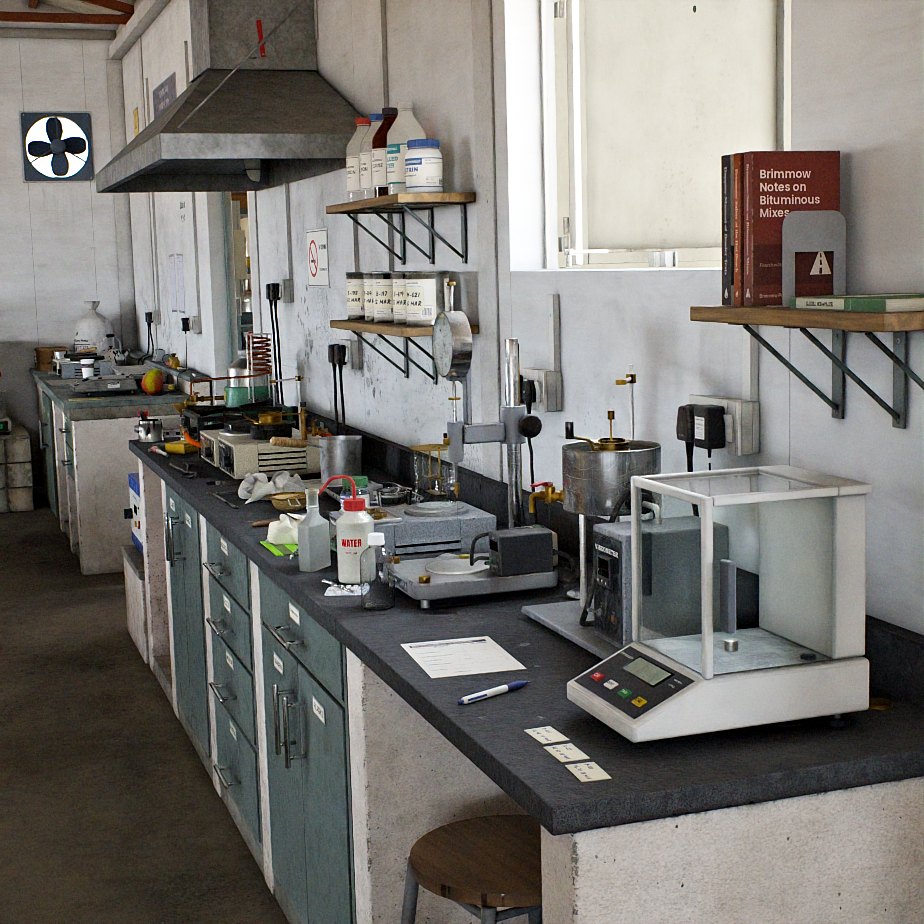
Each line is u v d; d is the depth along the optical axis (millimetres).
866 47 2072
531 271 3301
